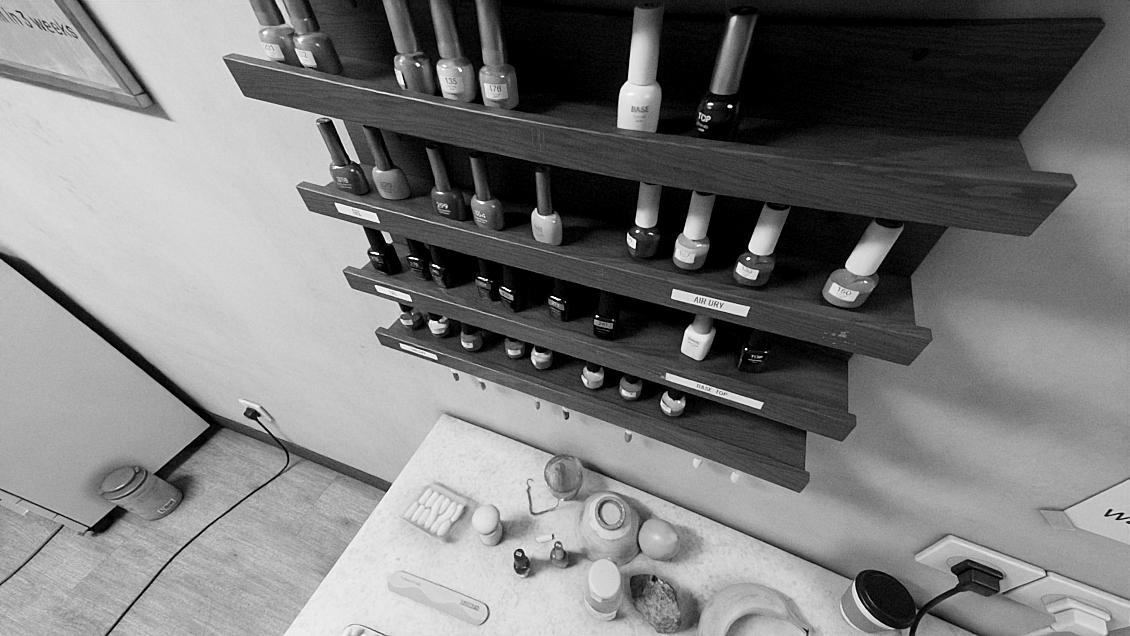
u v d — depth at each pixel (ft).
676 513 2.765
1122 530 1.656
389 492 2.907
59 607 5.042
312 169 2.011
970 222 0.875
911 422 1.675
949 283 1.294
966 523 1.926
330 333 3.120
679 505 2.843
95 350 4.885
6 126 2.770
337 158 1.561
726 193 0.996
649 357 1.507
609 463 2.843
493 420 3.094
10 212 3.654
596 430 2.624
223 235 2.722
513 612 2.456
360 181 1.616
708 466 2.404
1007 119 0.997
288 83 1.288
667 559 2.601
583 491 2.863
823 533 2.394
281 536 5.346
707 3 1.072
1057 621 1.969
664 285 1.238
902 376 1.554
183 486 5.809
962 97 0.996
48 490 4.923
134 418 5.358
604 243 1.429
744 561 2.594
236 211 2.487
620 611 2.445
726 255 1.368
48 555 5.381
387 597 2.529
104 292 4.197
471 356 2.005
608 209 1.488
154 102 2.121
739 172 0.956
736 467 1.711
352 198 1.536
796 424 1.419
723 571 2.562
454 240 1.456
